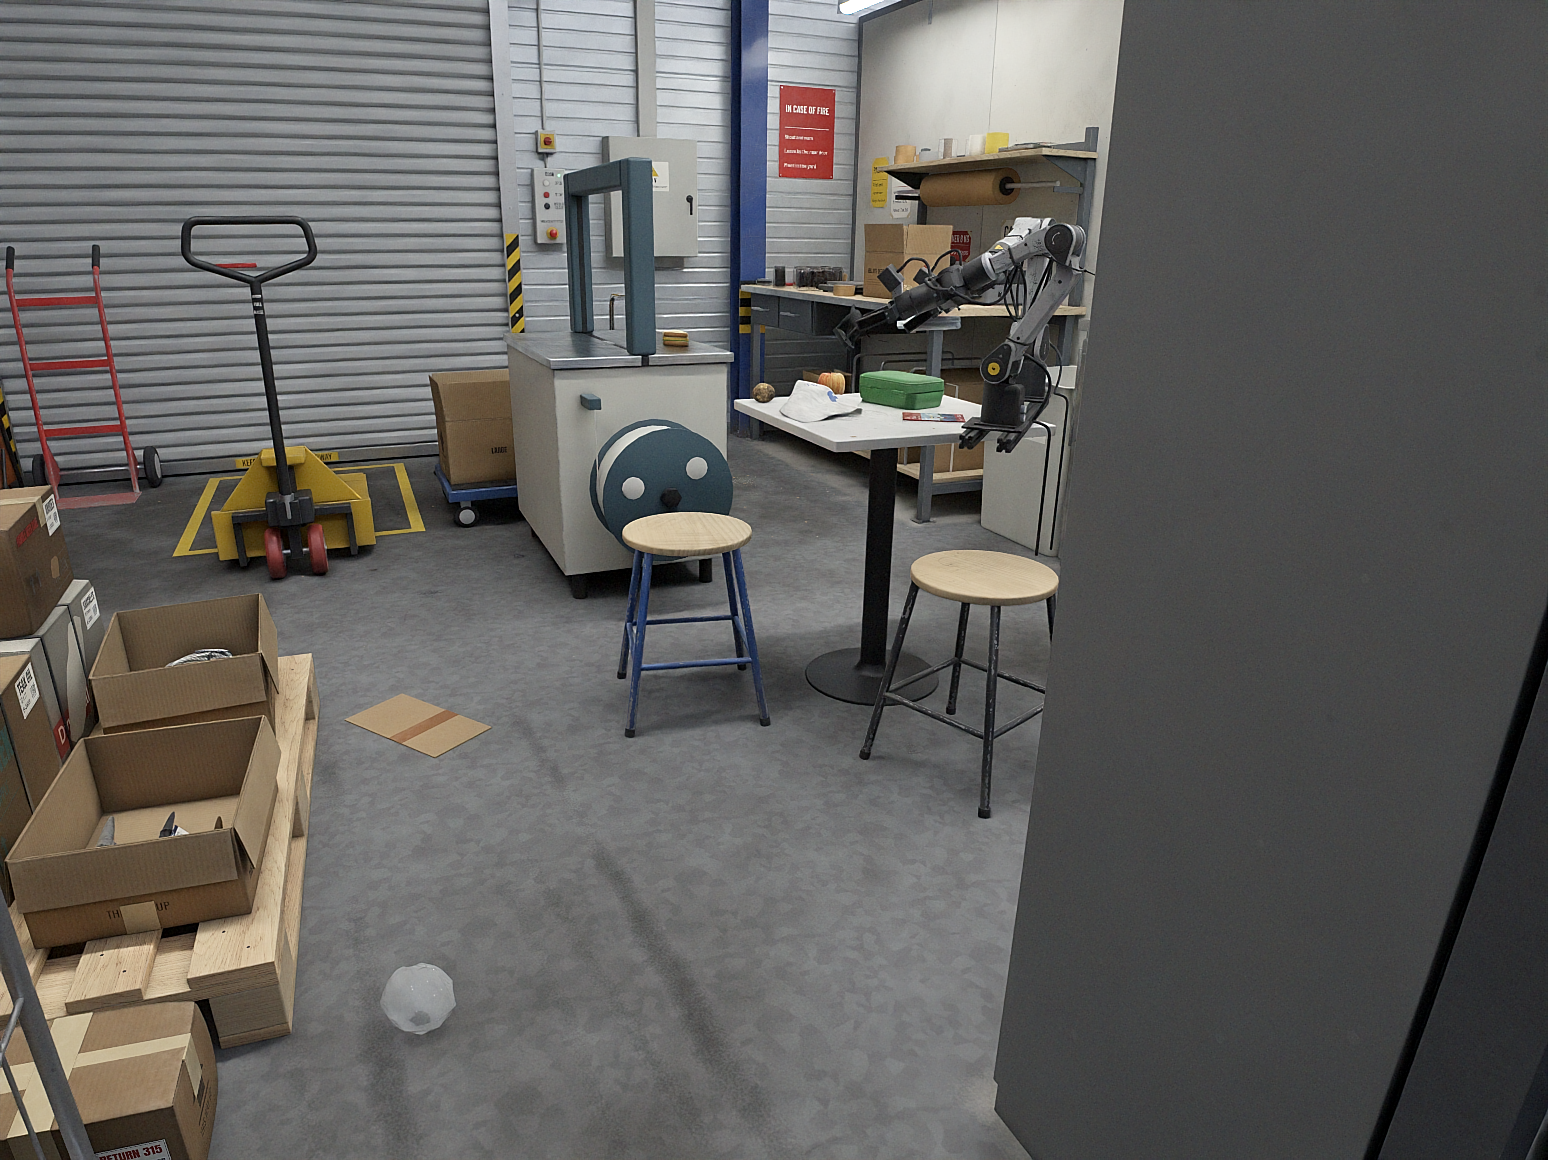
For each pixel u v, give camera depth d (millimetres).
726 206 5556
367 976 1573
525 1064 1410
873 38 5388
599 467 3013
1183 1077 986
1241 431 828
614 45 5035
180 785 1771
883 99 5379
